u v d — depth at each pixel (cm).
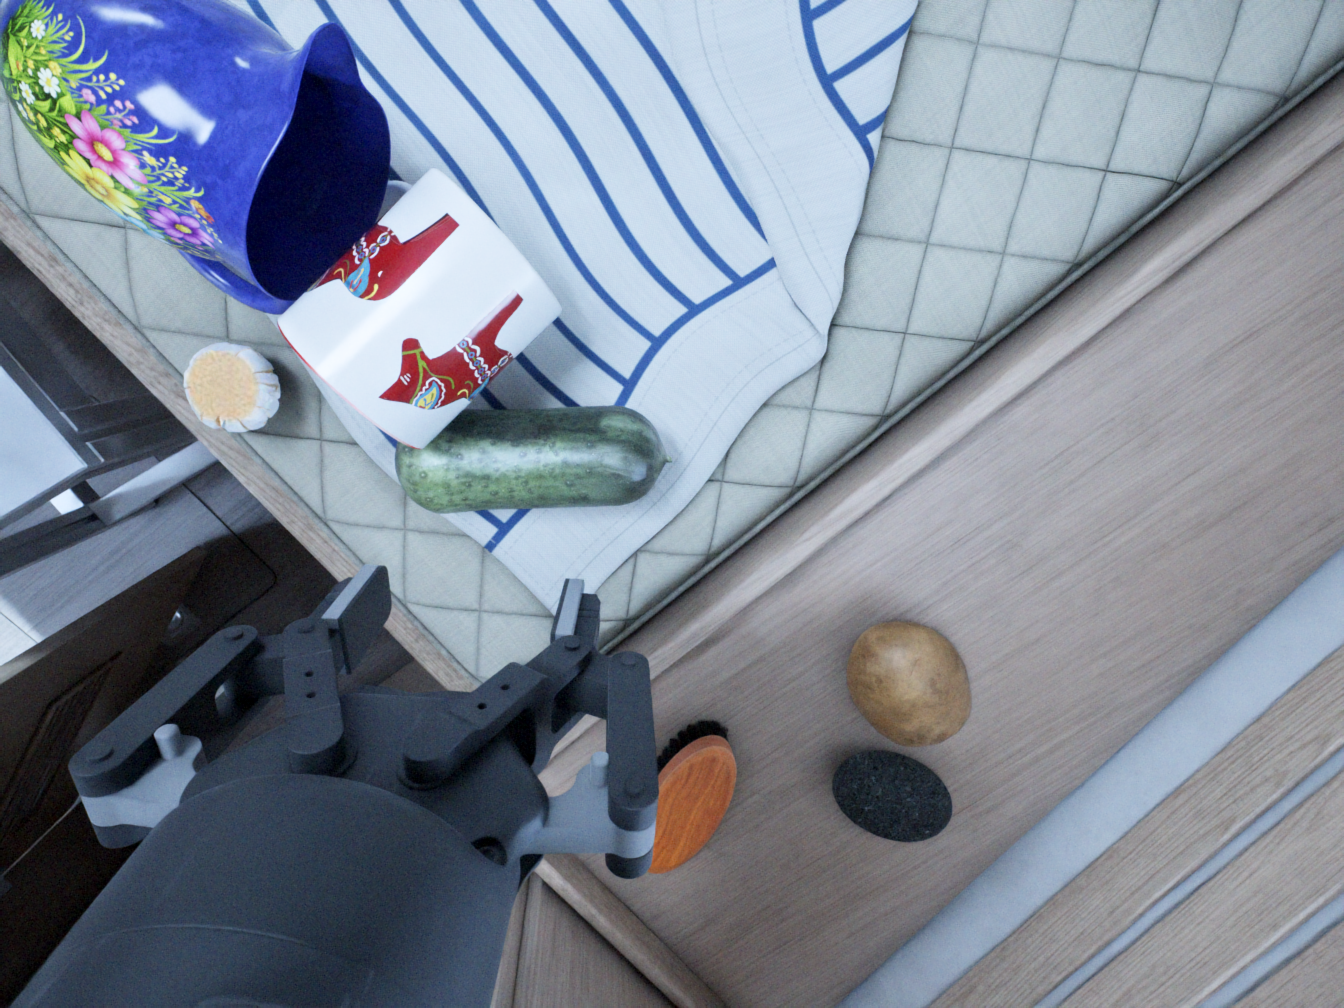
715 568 47.6
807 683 49.7
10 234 41.0
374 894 11.5
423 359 29.2
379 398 29.2
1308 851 41.0
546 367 39.7
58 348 103.5
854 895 56.4
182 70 24.6
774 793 52.5
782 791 52.5
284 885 11.0
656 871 49.4
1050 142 38.9
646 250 38.2
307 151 33.5
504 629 45.3
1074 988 47.0
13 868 113.0
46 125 25.6
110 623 93.0
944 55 37.0
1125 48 37.8
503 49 34.7
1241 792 45.5
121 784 16.1
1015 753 53.3
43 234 37.0
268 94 24.9
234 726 19.9
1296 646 48.9
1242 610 51.0
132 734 16.7
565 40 34.7
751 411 41.4
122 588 115.8
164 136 24.9
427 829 13.0
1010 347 42.8
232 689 20.5
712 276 38.9
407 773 16.1
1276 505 48.4
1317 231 42.7
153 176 25.7
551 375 39.9
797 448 43.3
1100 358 44.0
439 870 12.7
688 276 38.8
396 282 28.2
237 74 25.1
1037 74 37.7
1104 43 37.6
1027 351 40.9
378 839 12.3
